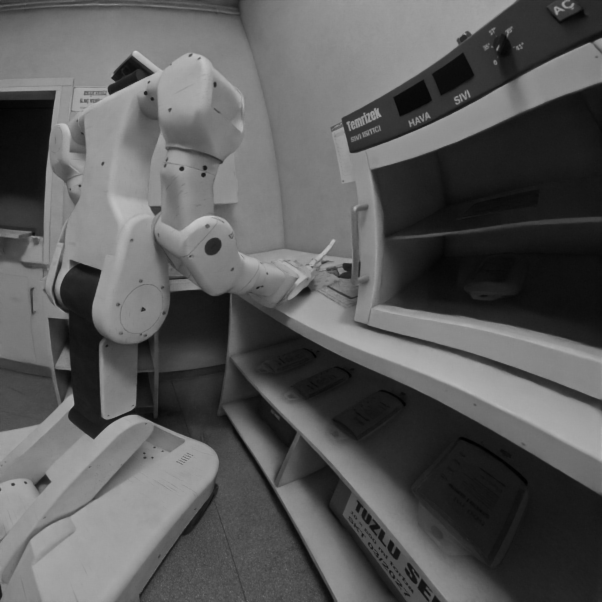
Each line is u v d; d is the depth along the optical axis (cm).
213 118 35.1
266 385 43.3
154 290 38.0
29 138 283.1
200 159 35.4
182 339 104.7
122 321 31.6
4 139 280.3
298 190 123.7
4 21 177.1
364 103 79.6
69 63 164.6
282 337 72.0
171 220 36.2
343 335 26.1
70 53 167.7
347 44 85.6
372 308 25.5
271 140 153.7
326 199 100.4
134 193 48.3
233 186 109.6
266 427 32.4
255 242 129.7
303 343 64.7
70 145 67.4
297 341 68.0
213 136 35.2
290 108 134.4
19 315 104.5
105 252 39.4
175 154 37.0
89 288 37.4
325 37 99.4
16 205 254.0
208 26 185.9
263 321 75.6
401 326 16.5
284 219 133.7
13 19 178.2
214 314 111.1
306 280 44.5
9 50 166.5
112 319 30.7
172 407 65.7
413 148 26.1
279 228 133.2
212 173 36.1
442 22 35.7
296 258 98.3
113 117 53.0
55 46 169.4
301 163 123.1
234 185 109.8
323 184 103.9
